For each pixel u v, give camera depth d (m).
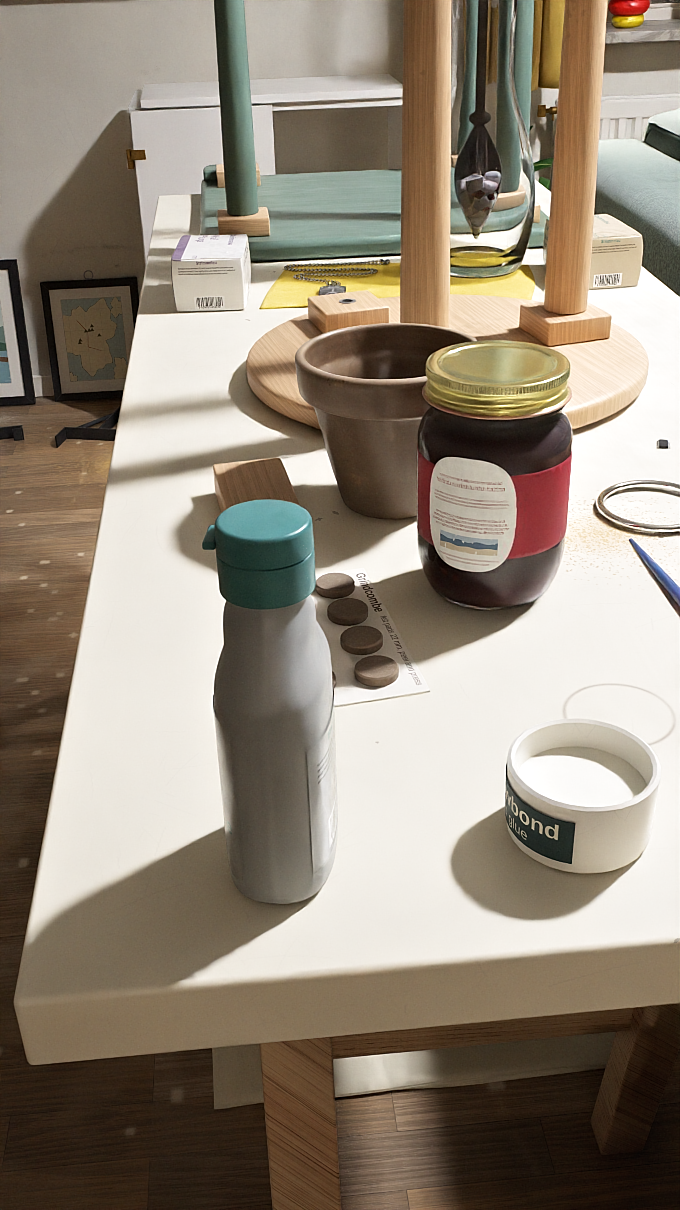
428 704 0.571
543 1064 1.284
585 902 0.455
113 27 2.742
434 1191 1.169
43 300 3.007
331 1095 0.739
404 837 0.489
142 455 0.843
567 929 0.443
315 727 0.423
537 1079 1.277
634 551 0.698
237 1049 1.312
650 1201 1.154
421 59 0.748
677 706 0.564
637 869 0.470
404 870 0.473
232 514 0.411
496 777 0.522
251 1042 0.442
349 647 0.608
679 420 0.873
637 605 0.646
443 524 0.617
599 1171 1.183
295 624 0.413
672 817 0.496
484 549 0.612
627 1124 1.157
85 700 0.581
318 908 0.456
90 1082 1.289
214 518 0.752
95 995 0.423
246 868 0.448
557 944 0.437
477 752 0.537
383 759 0.535
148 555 0.711
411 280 0.818
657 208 1.397
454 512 0.609
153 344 1.061
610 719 0.556
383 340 0.767
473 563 0.618
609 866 0.465
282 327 1.021
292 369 0.927
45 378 3.121
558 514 0.618
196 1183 1.183
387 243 1.299
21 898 1.534
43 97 2.801
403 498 0.728
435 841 0.487
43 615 2.156
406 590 0.667
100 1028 0.431
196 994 0.427
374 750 0.541
